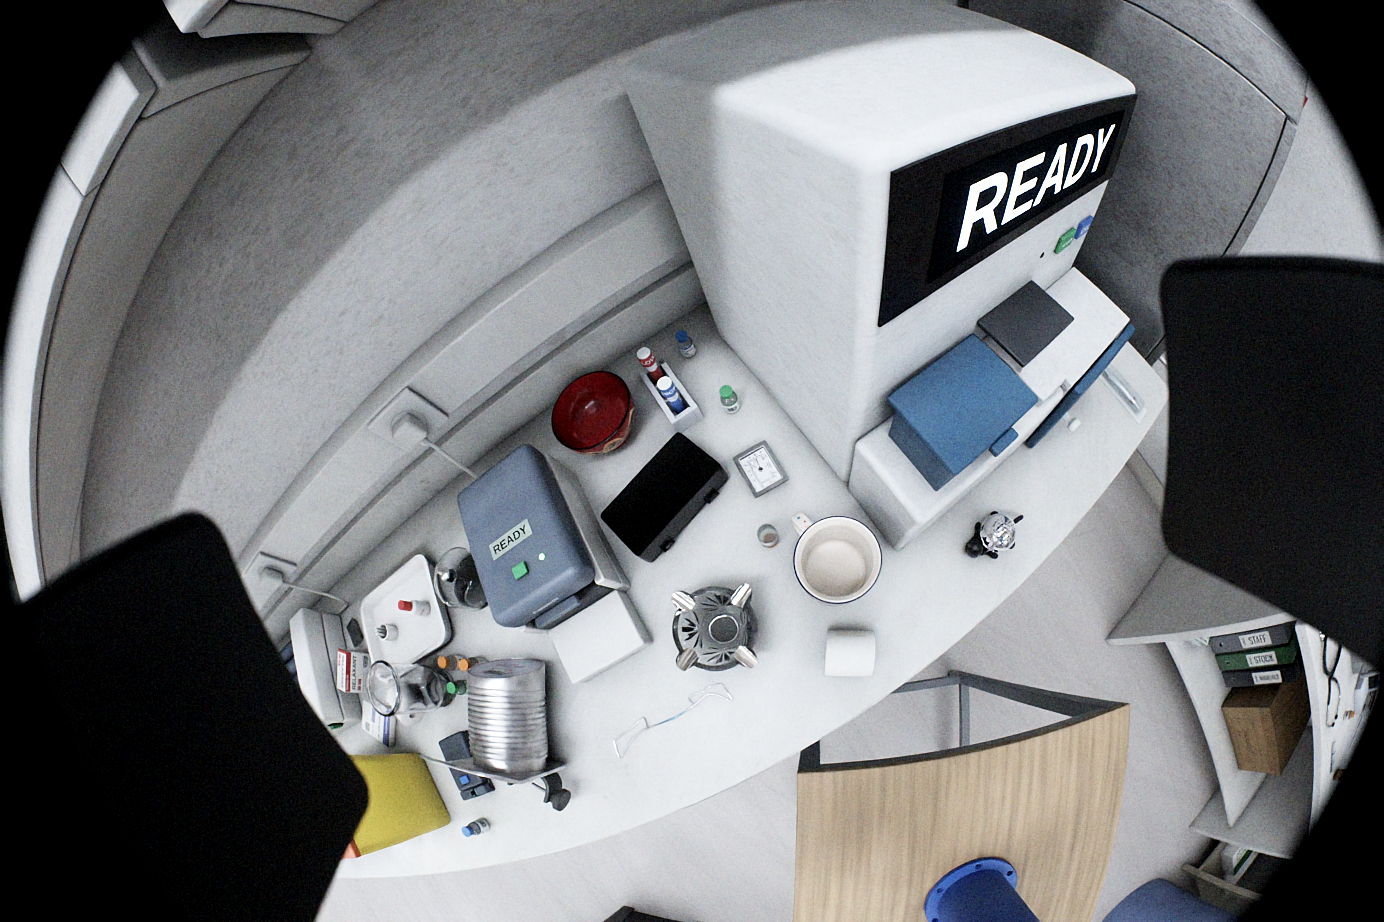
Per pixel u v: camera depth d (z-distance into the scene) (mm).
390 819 344
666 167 356
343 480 491
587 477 610
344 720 495
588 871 1058
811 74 189
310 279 323
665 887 995
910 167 152
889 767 396
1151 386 442
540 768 412
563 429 595
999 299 330
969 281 270
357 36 169
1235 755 380
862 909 315
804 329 335
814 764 446
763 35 241
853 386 320
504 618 420
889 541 467
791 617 475
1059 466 453
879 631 445
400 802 383
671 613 509
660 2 292
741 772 415
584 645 483
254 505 445
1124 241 427
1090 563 1086
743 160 234
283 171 220
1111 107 164
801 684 443
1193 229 285
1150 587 935
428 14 195
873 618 452
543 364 609
